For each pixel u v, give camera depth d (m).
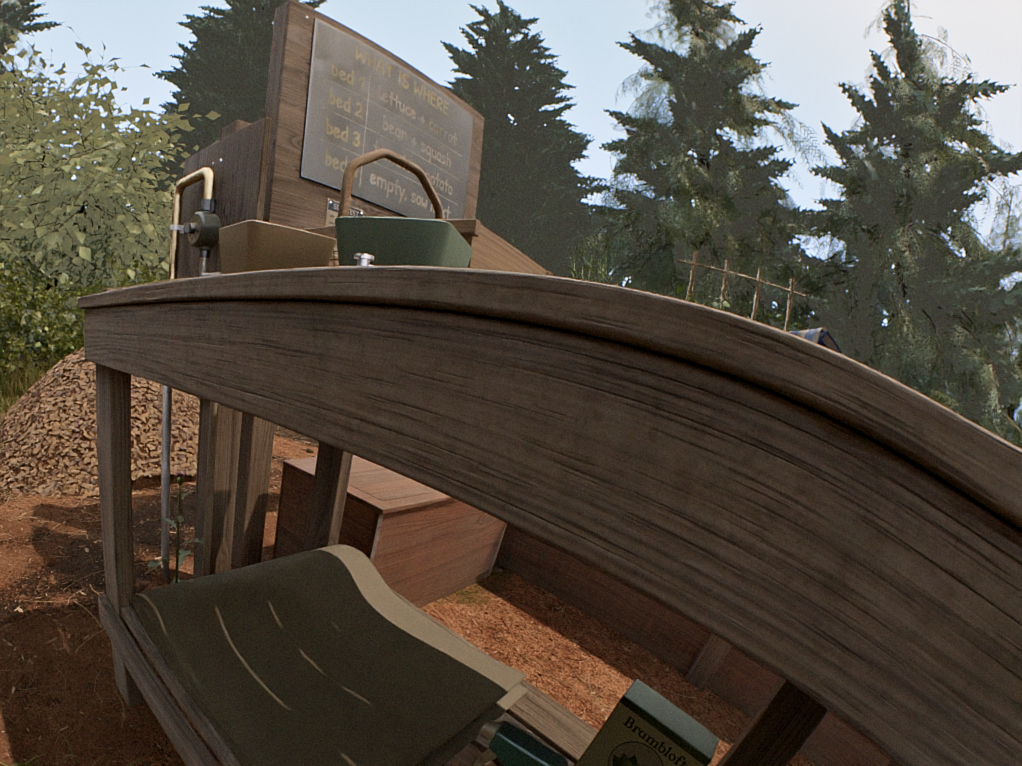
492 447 0.192
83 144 4.318
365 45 0.896
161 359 0.466
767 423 0.093
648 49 3.909
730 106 3.846
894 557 0.057
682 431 0.121
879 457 0.059
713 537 0.118
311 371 0.282
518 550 1.773
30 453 2.241
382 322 0.227
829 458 0.076
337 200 1.150
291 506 1.463
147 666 0.781
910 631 0.052
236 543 1.624
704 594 0.124
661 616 1.291
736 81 2.898
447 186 1.314
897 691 0.055
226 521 1.366
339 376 0.263
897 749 0.051
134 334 0.518
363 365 0.246
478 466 0.201
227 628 0.810
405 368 0.222
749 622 0.109
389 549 1.252
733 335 0.092
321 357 0.272
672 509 0.130
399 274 0.201
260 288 0.294
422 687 0.714
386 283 0.209
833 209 2.816
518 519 0.189
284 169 1.025
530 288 0.151
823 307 3.465
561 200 6.595
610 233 7.144
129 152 4.590
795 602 0.093
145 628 0.824
